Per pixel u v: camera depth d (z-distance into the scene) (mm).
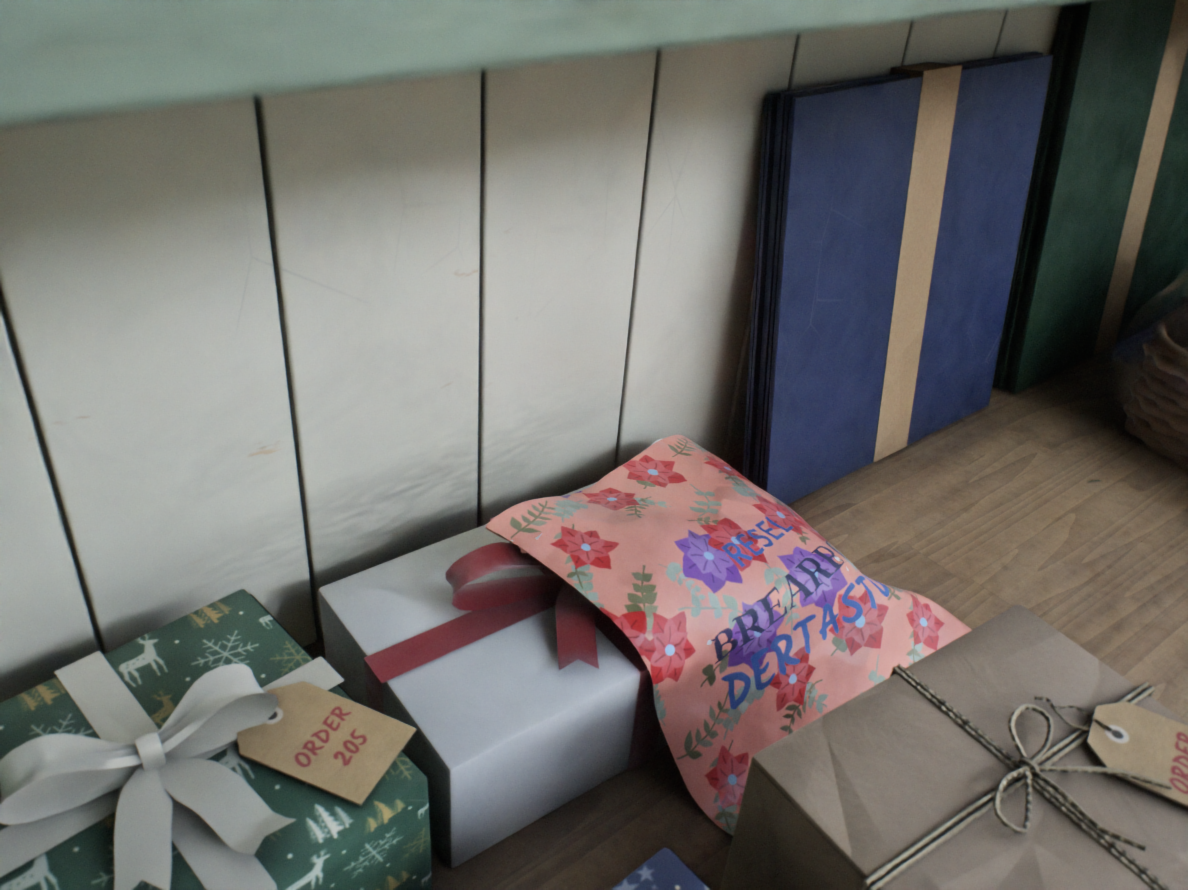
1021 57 685
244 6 91
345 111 413
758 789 362
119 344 401
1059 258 801
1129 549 678
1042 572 651
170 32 89
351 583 493
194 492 457
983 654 413
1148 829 348
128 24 86
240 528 483
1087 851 339
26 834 346
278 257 428
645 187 544
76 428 407
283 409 465
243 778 373
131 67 88
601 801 482
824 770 358
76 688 401
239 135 391
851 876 331
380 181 439
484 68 111
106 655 417
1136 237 875
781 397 637
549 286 533
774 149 576
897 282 672
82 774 364
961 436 782
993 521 693
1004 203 721
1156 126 824
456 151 456
